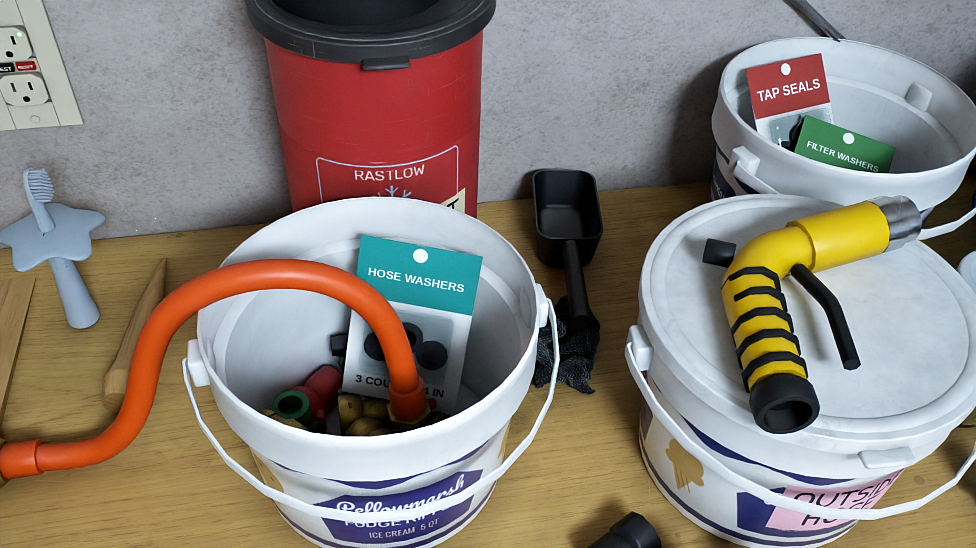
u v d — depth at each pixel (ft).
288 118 2.067
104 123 2.451
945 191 2.277
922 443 1.635
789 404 1.610
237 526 2.013
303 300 2.130
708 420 1.736
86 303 2.390
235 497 2.067
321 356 2.266
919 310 1.834
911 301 1.853
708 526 2.015
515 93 2.632
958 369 1.720
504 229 2.784
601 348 2.435
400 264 2.023
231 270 1.738
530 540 2.009
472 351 2.216
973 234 2.832
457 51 1.952
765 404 1.537
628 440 2.215
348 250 2.111
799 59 2.632
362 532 1.859
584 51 2.577
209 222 2.748
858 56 2.667
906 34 2.748
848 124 2.778
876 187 2.195
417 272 2.027
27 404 2.243
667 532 2.033
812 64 2.649
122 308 2.492
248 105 2.495
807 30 2.670
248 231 2.743
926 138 2.586
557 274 2.643
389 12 1.864
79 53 2.301
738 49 2.671
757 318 1.660
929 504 2.107
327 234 2.089
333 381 2.198
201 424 1.689
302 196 2.217
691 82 2.722
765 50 2.648
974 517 2.085
